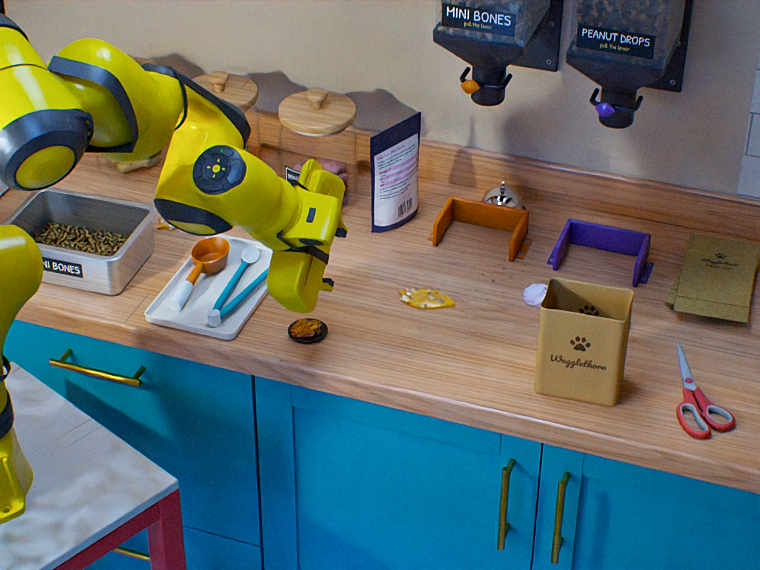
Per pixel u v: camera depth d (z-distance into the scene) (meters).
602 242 2.466
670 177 2.507
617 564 2.267
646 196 2.524
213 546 2.548
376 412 2.256
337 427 2.311
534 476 2.217
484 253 2.466
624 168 2.528
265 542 2.498
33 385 2.279
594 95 2.256
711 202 2.488
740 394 2.175
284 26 2.604
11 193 2.873
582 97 2.483
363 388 2.203
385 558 2.432
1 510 2.050
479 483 2.273
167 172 2.016
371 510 2.384
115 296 2.363
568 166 2.554
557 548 2.223
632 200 2.537
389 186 2.471
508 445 2.202
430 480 2.305
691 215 2.514
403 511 2.361
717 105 2.409
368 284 2.393
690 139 2.457
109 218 2.468
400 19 2.520
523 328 2.301
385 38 2.549
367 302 2.353
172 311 2.325
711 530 2.169
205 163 1.944
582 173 2.542
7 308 1.921
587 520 2.240
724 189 2.485
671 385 2.191
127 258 2.365
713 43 2.355
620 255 2.463
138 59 2.627
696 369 2.221
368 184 2.638
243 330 2.293
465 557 2.369
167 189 2.002
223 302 2.326
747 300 2.330
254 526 2.486
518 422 2.137
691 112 2.431
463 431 2.217
